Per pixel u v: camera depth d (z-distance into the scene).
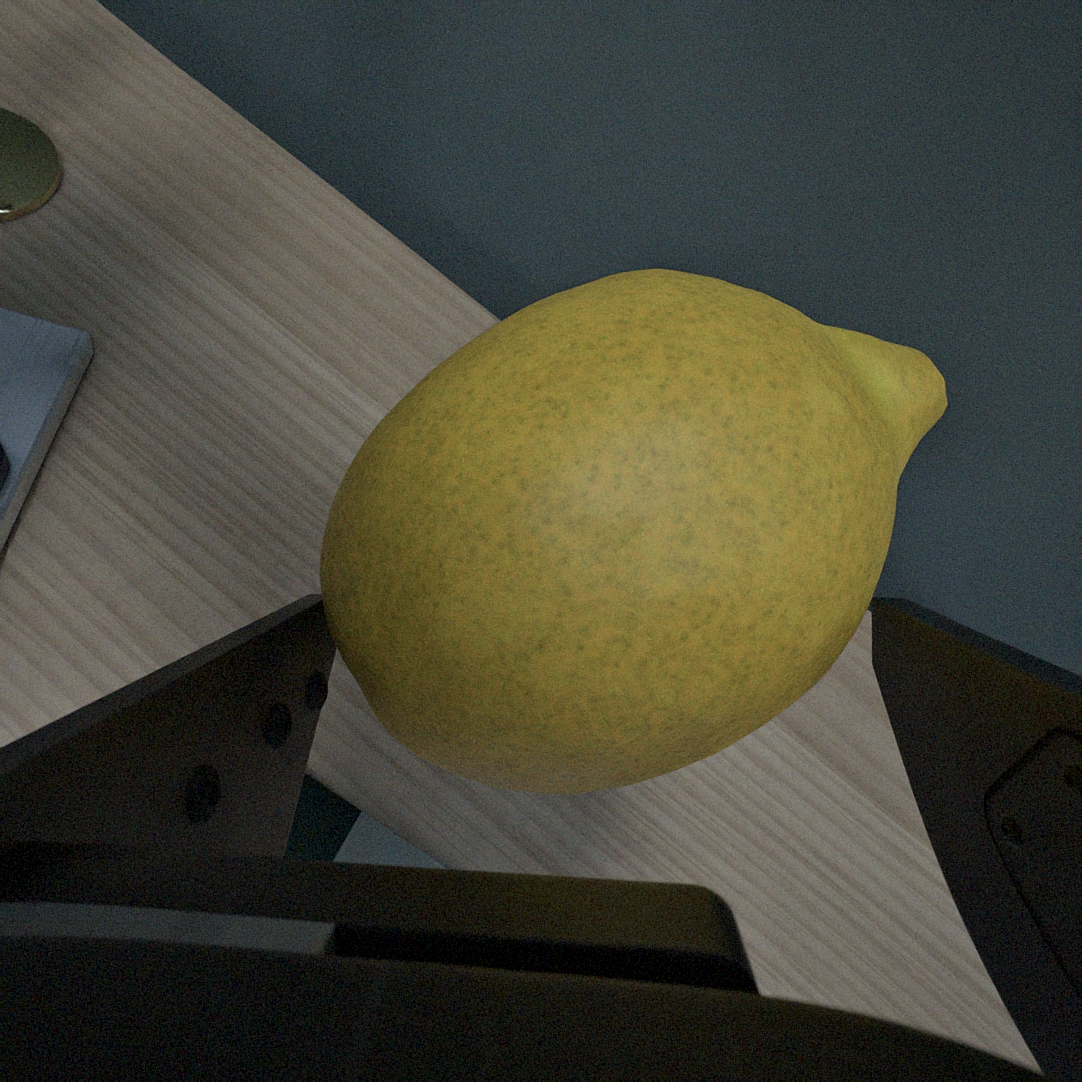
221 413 0.327
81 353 0.306
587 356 0.095
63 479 0.296
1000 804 0.081
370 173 0.518
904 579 0.484
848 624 0.101
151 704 0.075
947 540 0.446
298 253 0.377
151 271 0.348
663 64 0.361
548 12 0.376
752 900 0.301
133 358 0.327
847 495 0.093
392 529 0.099
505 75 0.412
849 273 0.376
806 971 0.296
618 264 0.451
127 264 0.346
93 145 0.370
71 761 0.063
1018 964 0.083
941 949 0.316
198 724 0.084
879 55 0.311
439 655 0.096
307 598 0.125
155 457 0.310
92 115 0.378
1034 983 0.081
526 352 0.100
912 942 0.314
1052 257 0.325
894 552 0.474
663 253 0.429
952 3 0.292
